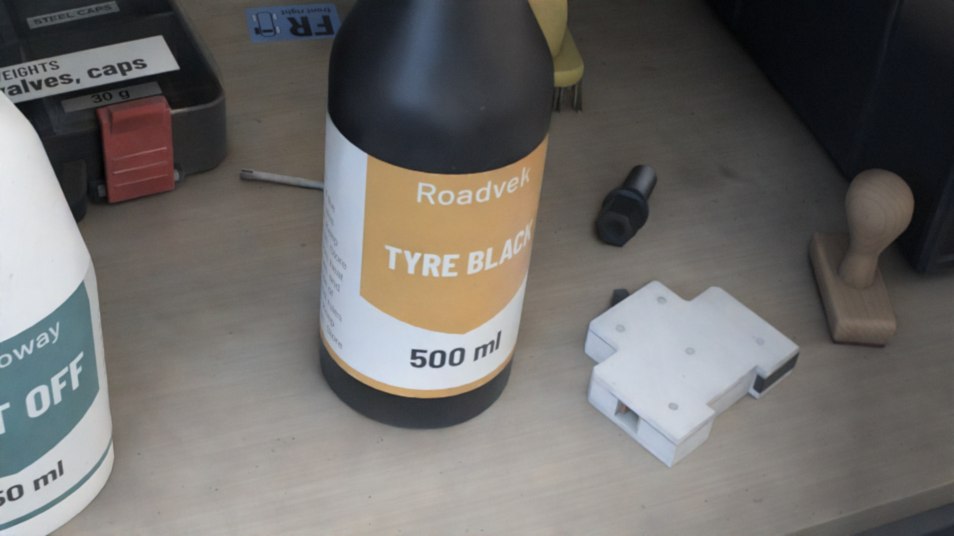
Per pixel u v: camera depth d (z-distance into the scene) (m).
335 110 0.523
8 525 0.562
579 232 0.689
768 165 0.722
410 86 0.491
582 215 0.697
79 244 0.514
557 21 0.701
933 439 0.599
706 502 0.581
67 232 0.502
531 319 0.651
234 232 0.693
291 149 0.733
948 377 0.623
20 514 0.561
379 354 0.582
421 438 0.608
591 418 0.613
